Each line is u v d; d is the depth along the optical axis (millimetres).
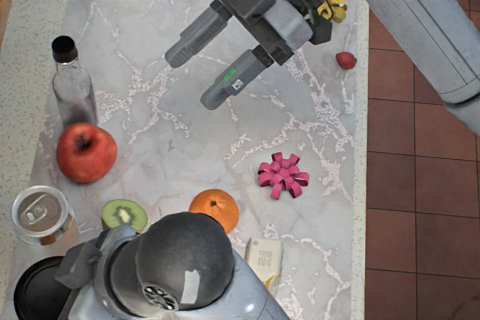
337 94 1148
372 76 2240
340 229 1061
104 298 716
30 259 971
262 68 901
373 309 1958
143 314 692
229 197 1029
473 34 915
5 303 1000
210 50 1170
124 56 1160
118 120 1115
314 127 1124
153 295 655
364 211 1075
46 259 856
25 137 1099
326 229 1060
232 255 666
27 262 1024
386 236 2040
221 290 661
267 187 1082
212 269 644
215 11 907
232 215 1019
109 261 722
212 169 1090
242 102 1136
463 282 1997
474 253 2031
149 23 1186
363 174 1098
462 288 1990
